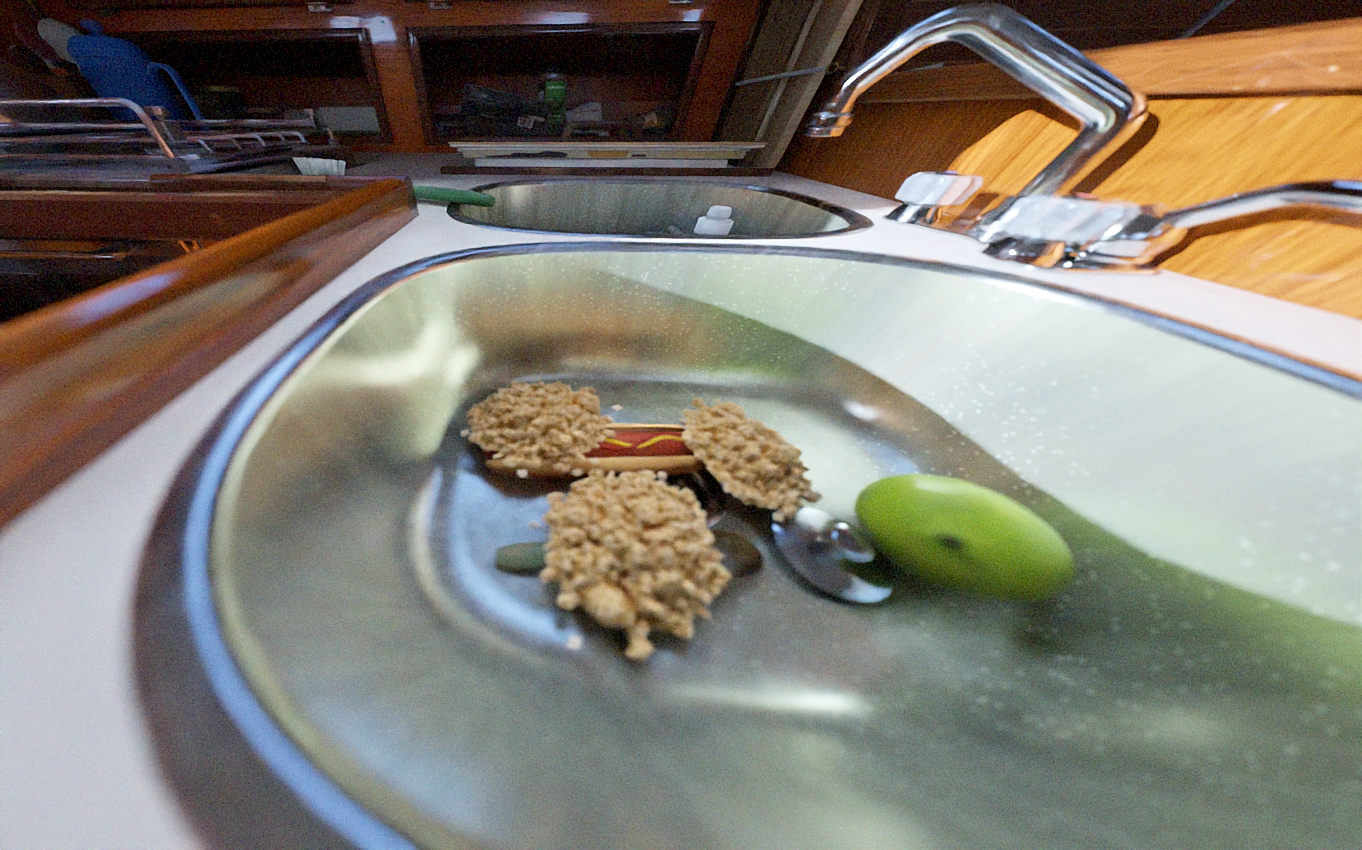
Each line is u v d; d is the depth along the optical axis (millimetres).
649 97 917
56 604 68
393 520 192
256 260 145
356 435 169
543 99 824
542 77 906
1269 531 129
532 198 495
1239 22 726
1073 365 180
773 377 301
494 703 124
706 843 65
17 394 80
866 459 249
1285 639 119
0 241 394
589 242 251
